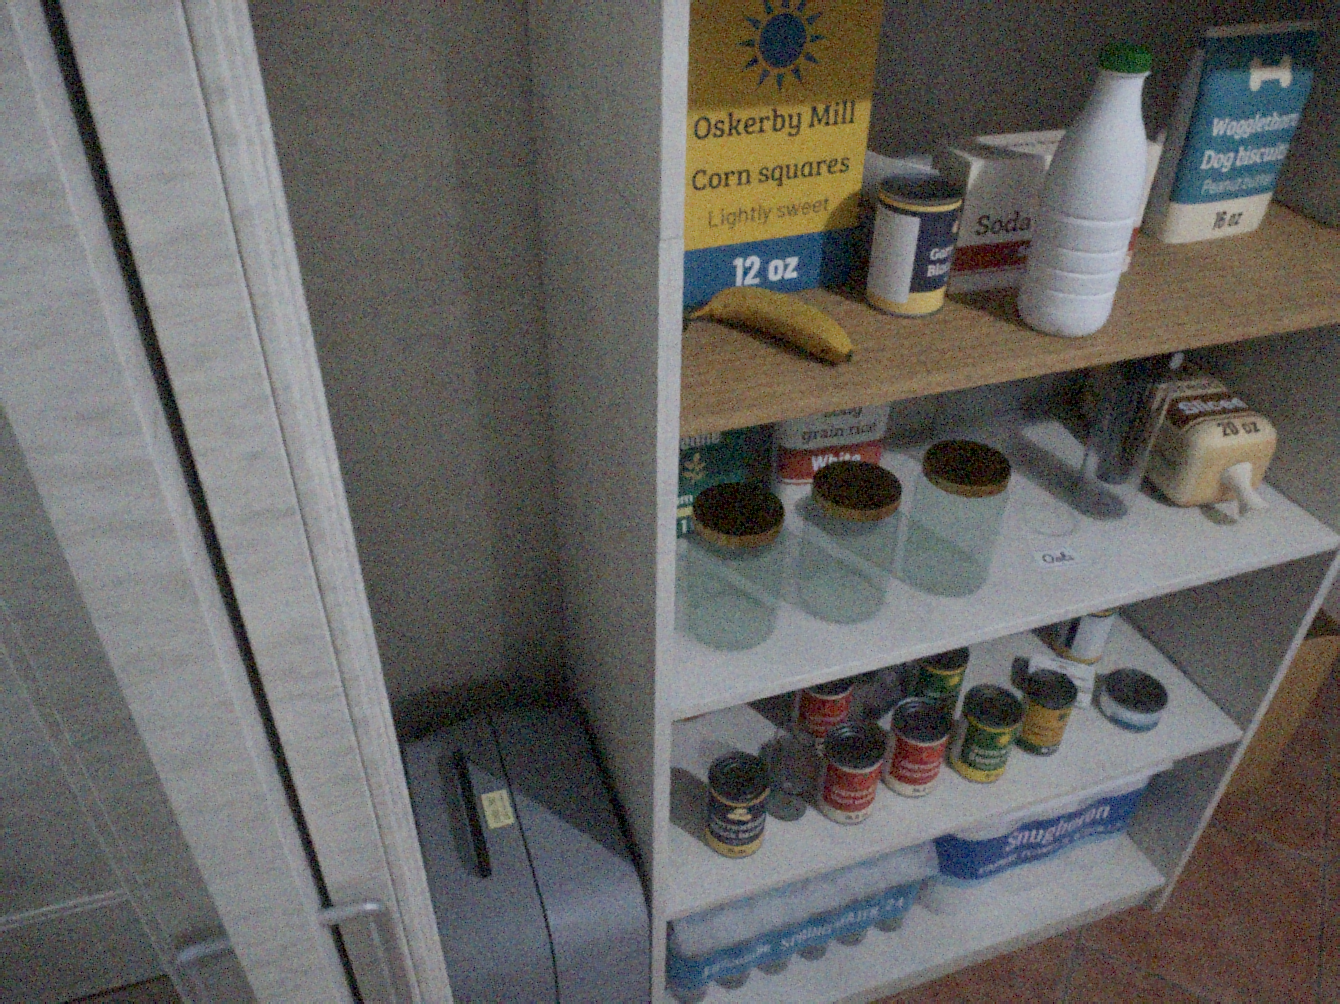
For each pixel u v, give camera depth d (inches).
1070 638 60.48
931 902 63.13
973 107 46.15
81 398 13.40
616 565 40.77
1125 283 40.87
